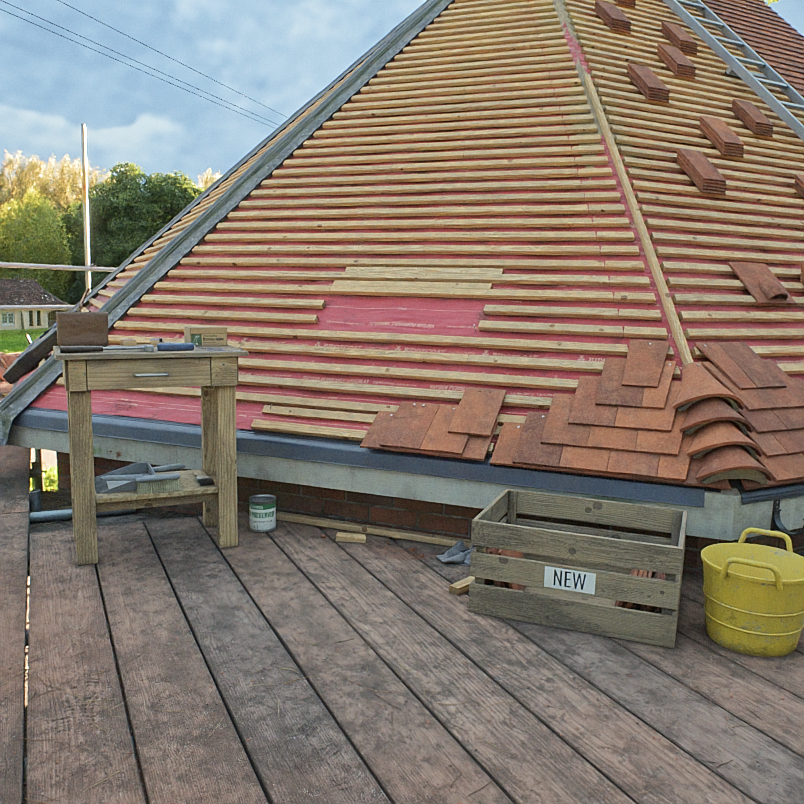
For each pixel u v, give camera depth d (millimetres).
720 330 3098
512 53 4781
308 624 2282
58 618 2273
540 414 2886
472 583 2386
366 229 3988
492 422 2876
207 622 2277
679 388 2799
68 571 2645
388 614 2365
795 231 3952
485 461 2823
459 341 3257
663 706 1862
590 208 3612
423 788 1537
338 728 1743
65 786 1509
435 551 2944
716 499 2520
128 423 3439
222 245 4227
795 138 4870
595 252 3417
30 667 1976
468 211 3831
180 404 3457
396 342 3376
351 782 1551
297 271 3858
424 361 3258
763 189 4178
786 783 1565
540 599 2303
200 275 4056
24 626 2211
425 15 5487
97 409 3568
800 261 3755
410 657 2092
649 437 2667
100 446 3508
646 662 2086
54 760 1591
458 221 3797
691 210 3709
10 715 1752
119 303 4091
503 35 5003
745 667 2069
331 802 1487
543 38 4841
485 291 3419
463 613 2384
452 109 4534
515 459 2741
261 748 1659
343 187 4255
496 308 3332
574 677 1998
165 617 2302
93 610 2336
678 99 4665
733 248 3654
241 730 1725
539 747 1686
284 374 3431
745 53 5517
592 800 1508
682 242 3505
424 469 2894
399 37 5337
